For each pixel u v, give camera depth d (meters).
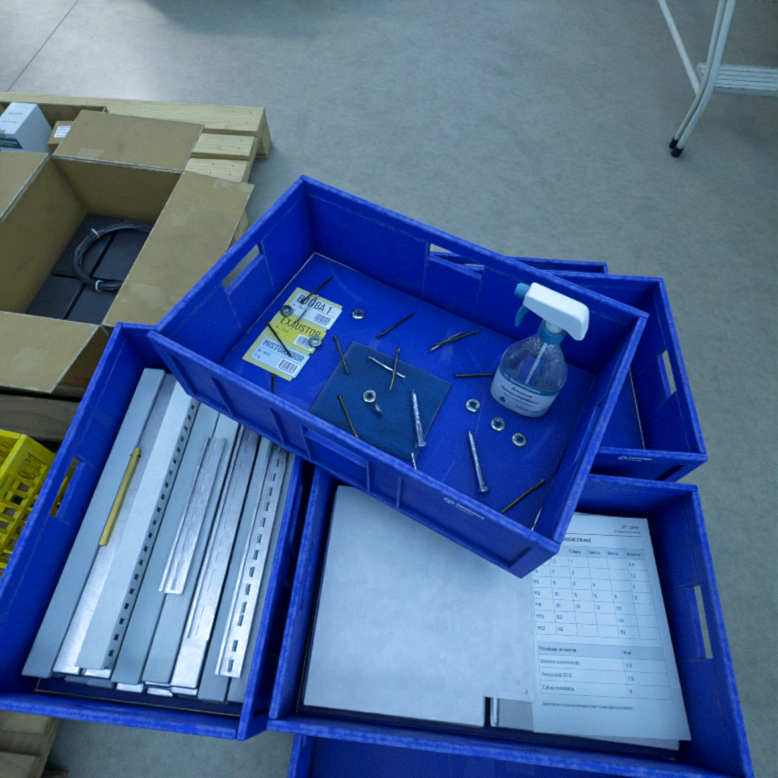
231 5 2.487
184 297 0.692
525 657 0.732
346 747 0.917
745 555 1.245
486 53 2.314
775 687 1.109
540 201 1.845
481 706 0.704
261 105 2.098
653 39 2.394
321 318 0.871
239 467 0.856
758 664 1.130
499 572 0.786
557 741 0.727
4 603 0.672
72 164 1.258
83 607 0.749
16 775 0.899
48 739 0.944
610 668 0.728
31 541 0.710
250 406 0.705
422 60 2.278
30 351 0.953
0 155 1.250
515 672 0.721
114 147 1.259
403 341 0.854
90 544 0.792
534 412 0.767
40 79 2.163
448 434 0.772
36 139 1.508
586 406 0.772
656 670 0.728
